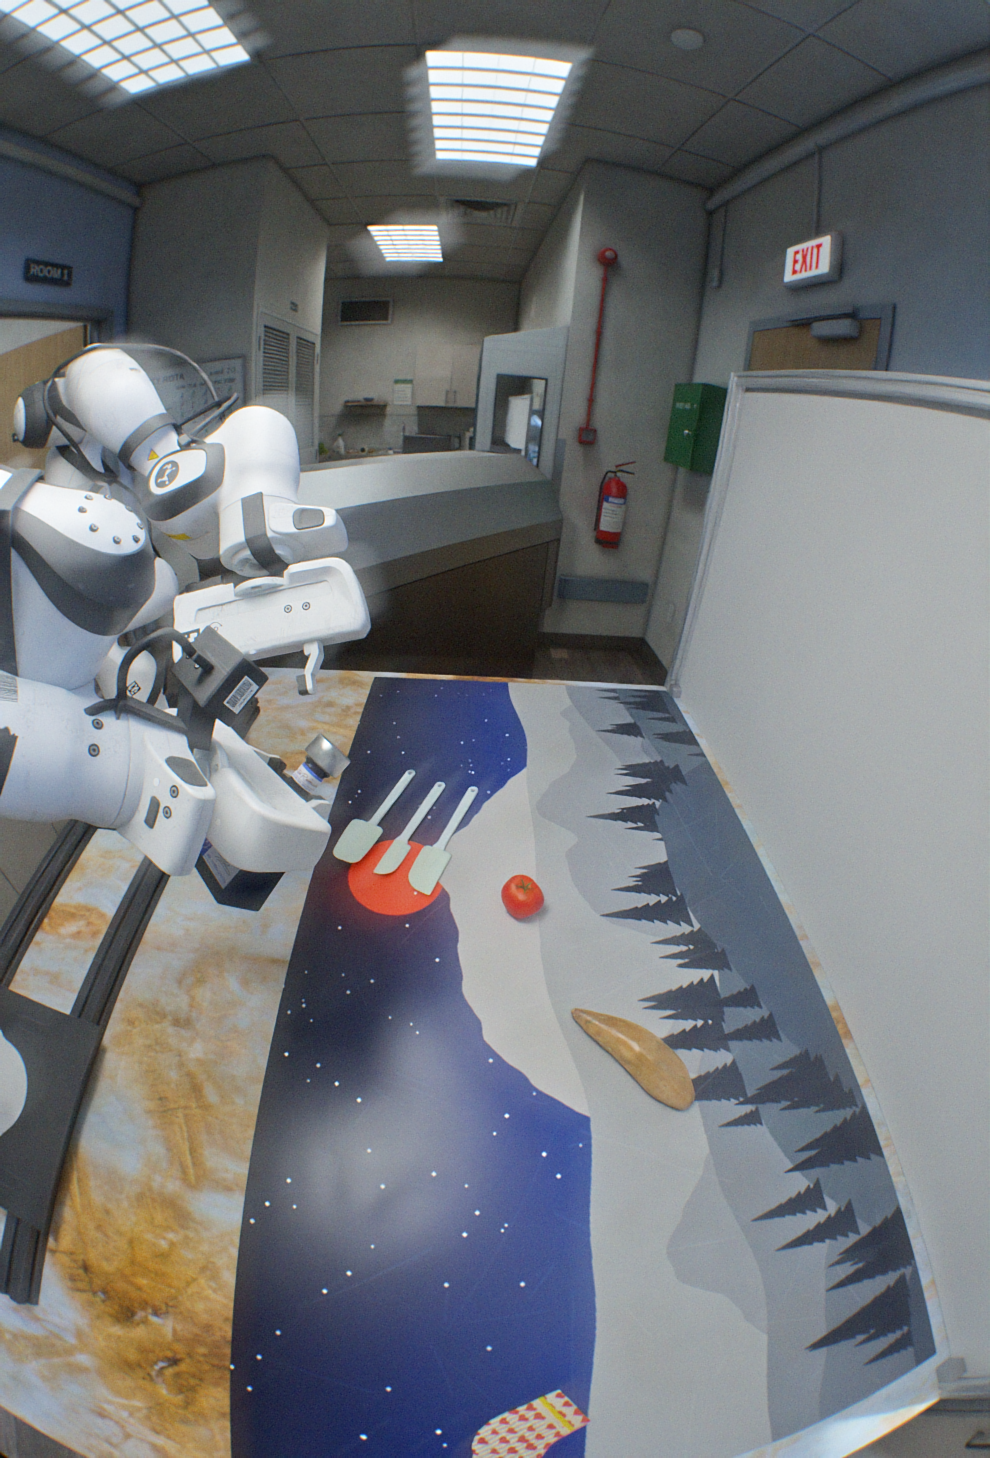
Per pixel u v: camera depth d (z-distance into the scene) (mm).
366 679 1251
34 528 190
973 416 378
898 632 557
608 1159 415
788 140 1092
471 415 5394
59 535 201
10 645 210
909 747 531
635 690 1321
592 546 2981
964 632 442
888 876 539
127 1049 428
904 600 543
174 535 451
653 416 2572
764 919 722
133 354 1988
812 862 713
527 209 2512
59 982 466
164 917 613
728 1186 373
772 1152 402
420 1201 360
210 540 487
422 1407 140
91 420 425
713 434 2211
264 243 1858
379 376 5022
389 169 1879
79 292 1389
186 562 2741
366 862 772
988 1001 328
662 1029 565
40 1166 226
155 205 1489
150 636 265
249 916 650
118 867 665
